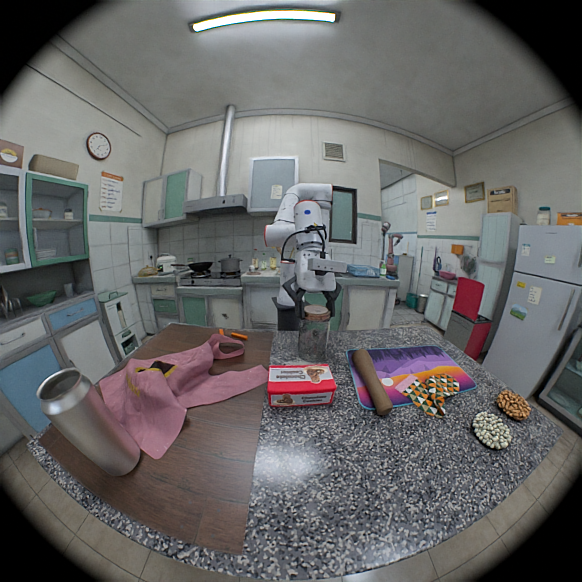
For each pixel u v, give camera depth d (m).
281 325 0.941
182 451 0.165
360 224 1.987
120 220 1.285
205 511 0.090
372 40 0.417
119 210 1.237
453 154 1.503
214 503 0.103
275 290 1.634
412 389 0.285
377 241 2.028
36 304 0.398
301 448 0.200
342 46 0.533
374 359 0.422
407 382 0.311
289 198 0.705
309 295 1.643
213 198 1.503
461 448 0.125
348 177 1.825
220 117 1.532
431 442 0.159
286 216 0.610
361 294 1.635
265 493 0.127
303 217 0.441
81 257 0.678
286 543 0.066
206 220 1.982
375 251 2.064
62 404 0.061
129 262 1.531
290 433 0.229
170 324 0.589
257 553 0.054
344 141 1.672
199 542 0.054
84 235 0.676
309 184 0.759
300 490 0.132
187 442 0.183
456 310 1.284
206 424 0.227
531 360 0.513
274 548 0.061
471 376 0.267
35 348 0.330
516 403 0.126
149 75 0.582
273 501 0.116
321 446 0.201
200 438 0.197
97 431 0.084
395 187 3.546
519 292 0.701
